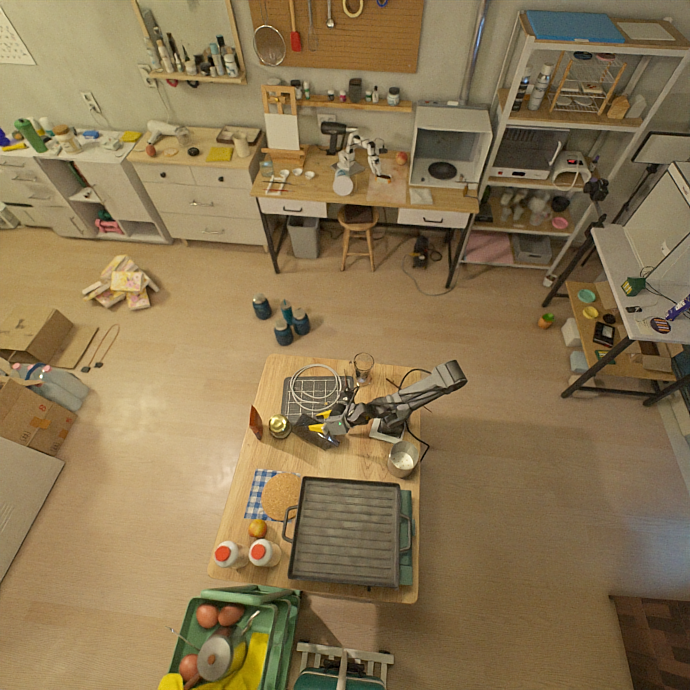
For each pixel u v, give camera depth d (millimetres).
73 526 1902
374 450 1406
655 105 1831
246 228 2736
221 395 2307
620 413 2249
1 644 1643
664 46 1641
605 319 2247
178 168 2374
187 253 2994
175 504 1960
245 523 1267
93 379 2365
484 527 1903
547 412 2252
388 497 1201
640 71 1997
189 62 2160
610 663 1610
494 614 1704
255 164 2436
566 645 1643
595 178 2256
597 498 1981
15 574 1787
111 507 1951
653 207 1967
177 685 1002
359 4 1899
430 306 2703
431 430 2187
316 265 2926
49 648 1636
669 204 1942
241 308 2686
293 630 1545
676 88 2060
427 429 2190
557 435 2172
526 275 2877
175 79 2271
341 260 2958
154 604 1723
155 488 2004
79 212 2823
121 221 2887
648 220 2035
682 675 1298
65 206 2757
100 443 2138
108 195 2625
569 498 1981
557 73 2065
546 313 2561
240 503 1302
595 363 1980
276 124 2270
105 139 2548
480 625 1682
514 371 2408
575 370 2394
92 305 2695
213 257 2970
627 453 2115
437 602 1729
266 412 1489
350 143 2173
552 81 1998
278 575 1185
